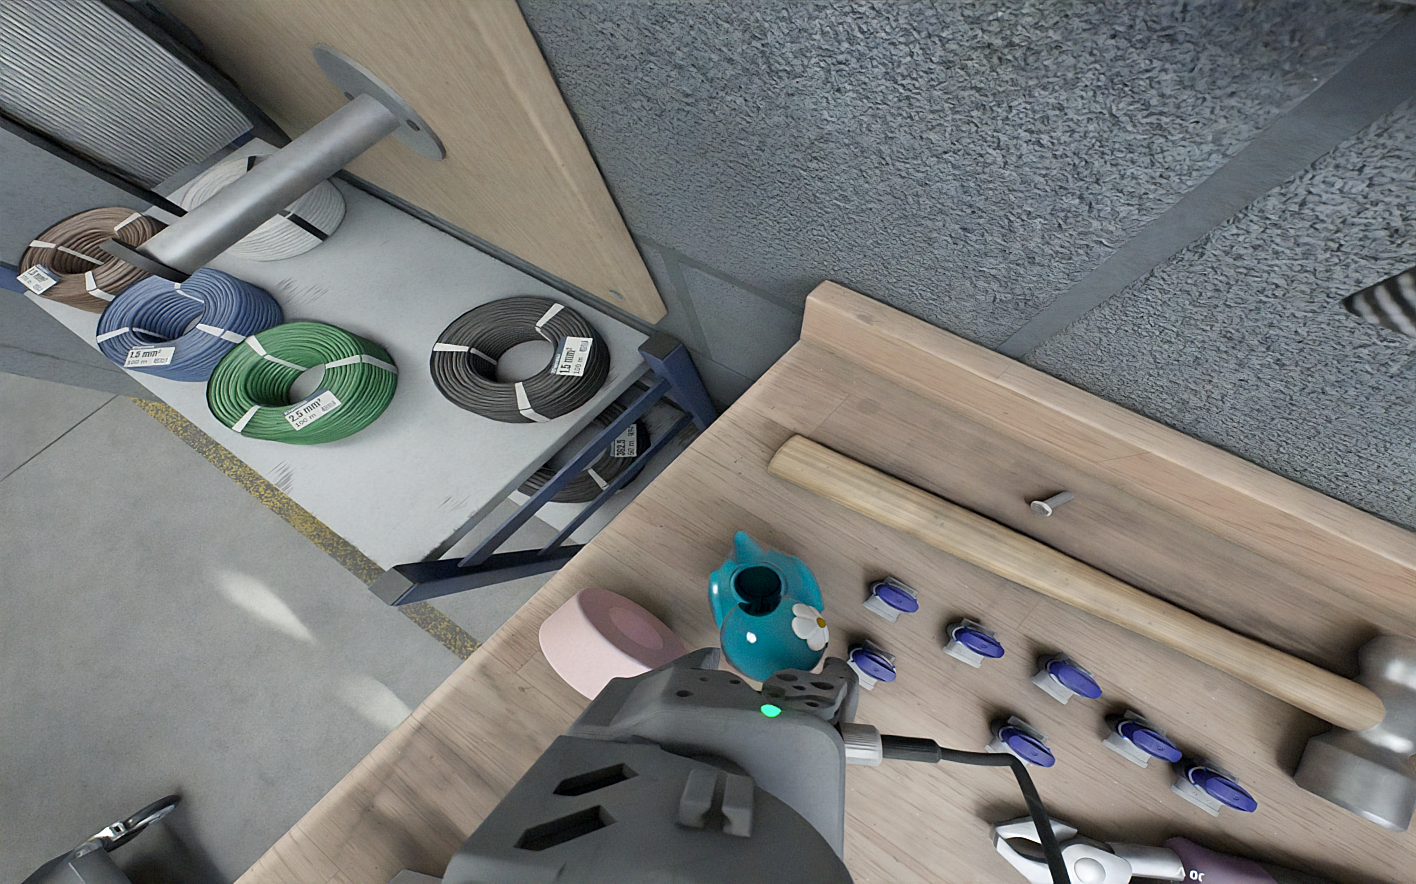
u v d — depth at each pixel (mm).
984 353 227
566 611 211
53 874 921
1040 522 256
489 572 591
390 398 579
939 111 138
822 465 252
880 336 241
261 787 1049
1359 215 109
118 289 622
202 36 370
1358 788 192
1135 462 222
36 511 1312
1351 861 203
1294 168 108
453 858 74
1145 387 200
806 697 124
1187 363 176
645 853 76
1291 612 234
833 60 141
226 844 1020
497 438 556
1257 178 113
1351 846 205
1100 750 223
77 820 1060
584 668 190
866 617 249
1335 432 169
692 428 1124
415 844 234
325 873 233
